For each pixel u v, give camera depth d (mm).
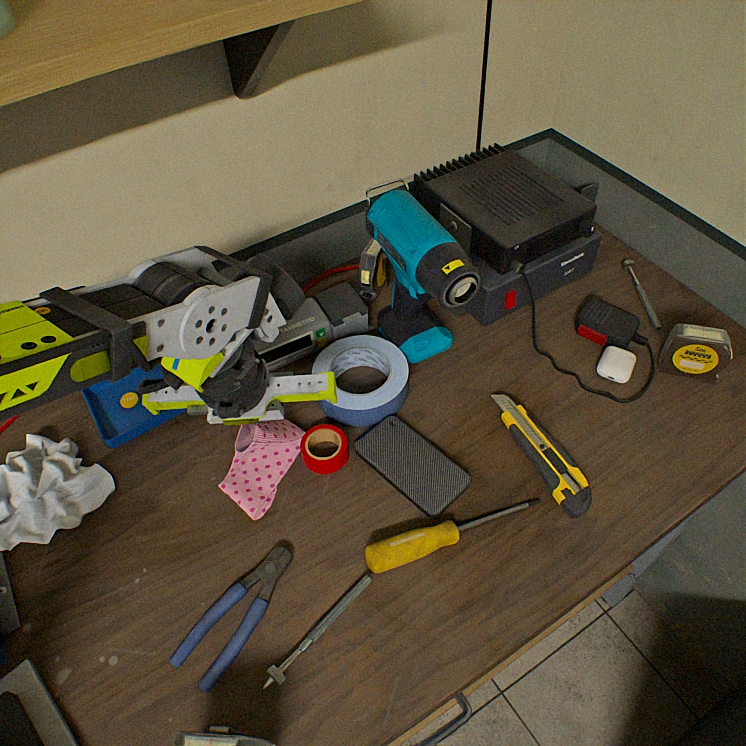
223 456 738
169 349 413
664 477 696
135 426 744
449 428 753
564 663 1374
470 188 853
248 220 813
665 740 1257
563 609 605
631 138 894
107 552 660
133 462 736
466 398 782
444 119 884
